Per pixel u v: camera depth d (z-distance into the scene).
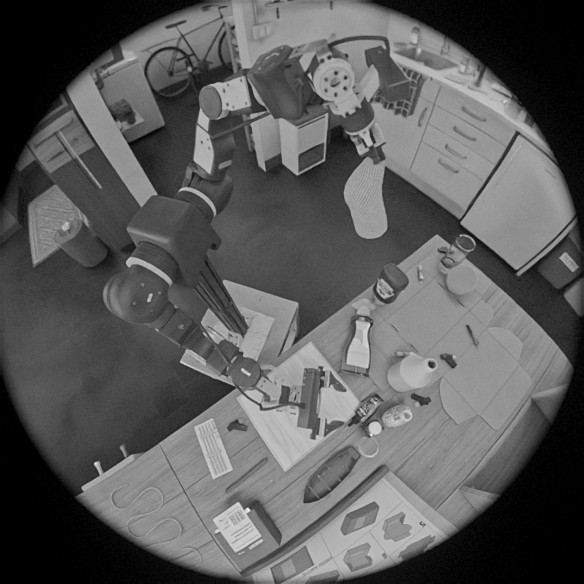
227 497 0.629
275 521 0.598
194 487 0.642
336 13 1.560
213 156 0.509
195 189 0.579
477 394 0.704
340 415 0.707
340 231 2.004
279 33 1.498
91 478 1.292
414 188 2.181
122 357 1.634
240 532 0.532
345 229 2.010
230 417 0.724
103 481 0.646
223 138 0.508
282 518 0.601
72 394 1.529
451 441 0.656
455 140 1.601
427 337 0.794
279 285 1.816
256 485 0.641
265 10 1.322
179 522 0.599
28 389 1.542
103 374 1.586
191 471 0.661
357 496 0.594
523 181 1.353
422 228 1.978
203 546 0.570
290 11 1.402
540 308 1.616
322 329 0.829
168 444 0.695
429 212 2.050
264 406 0.566
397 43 1.651
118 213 1.825
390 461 0.648
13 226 2.237
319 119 1.984
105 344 1.681
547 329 1.543
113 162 1.507
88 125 1.262
